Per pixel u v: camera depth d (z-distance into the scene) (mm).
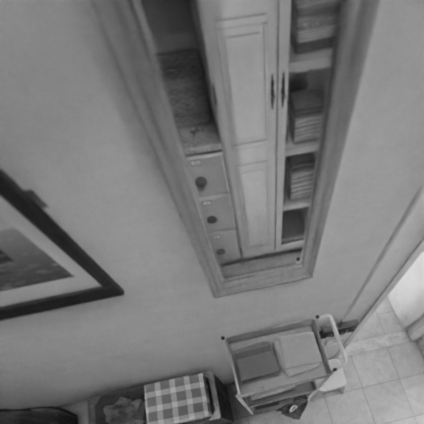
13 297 574
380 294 1032
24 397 1167
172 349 1056
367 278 816
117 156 375
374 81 363
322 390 1624
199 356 1202
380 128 425
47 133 332
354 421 1782
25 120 316
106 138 352
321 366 1039
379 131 429
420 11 308
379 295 1039
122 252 538
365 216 606
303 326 1082
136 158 383
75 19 256
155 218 482
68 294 599
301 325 1068
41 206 413
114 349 936
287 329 1073
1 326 668
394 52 338
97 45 275
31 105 305
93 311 700
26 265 503
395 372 1875
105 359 996
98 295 622
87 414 1349
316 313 1058
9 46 262
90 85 301
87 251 515
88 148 358
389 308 2013
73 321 721
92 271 547
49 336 762
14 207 392
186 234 533
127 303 702
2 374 914
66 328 744
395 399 1822
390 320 1986
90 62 285
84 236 483
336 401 1819
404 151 474
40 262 504
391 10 302
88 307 679
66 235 464
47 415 1155
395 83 371
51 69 283
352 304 973
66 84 296
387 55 340
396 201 585
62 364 950
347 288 919
